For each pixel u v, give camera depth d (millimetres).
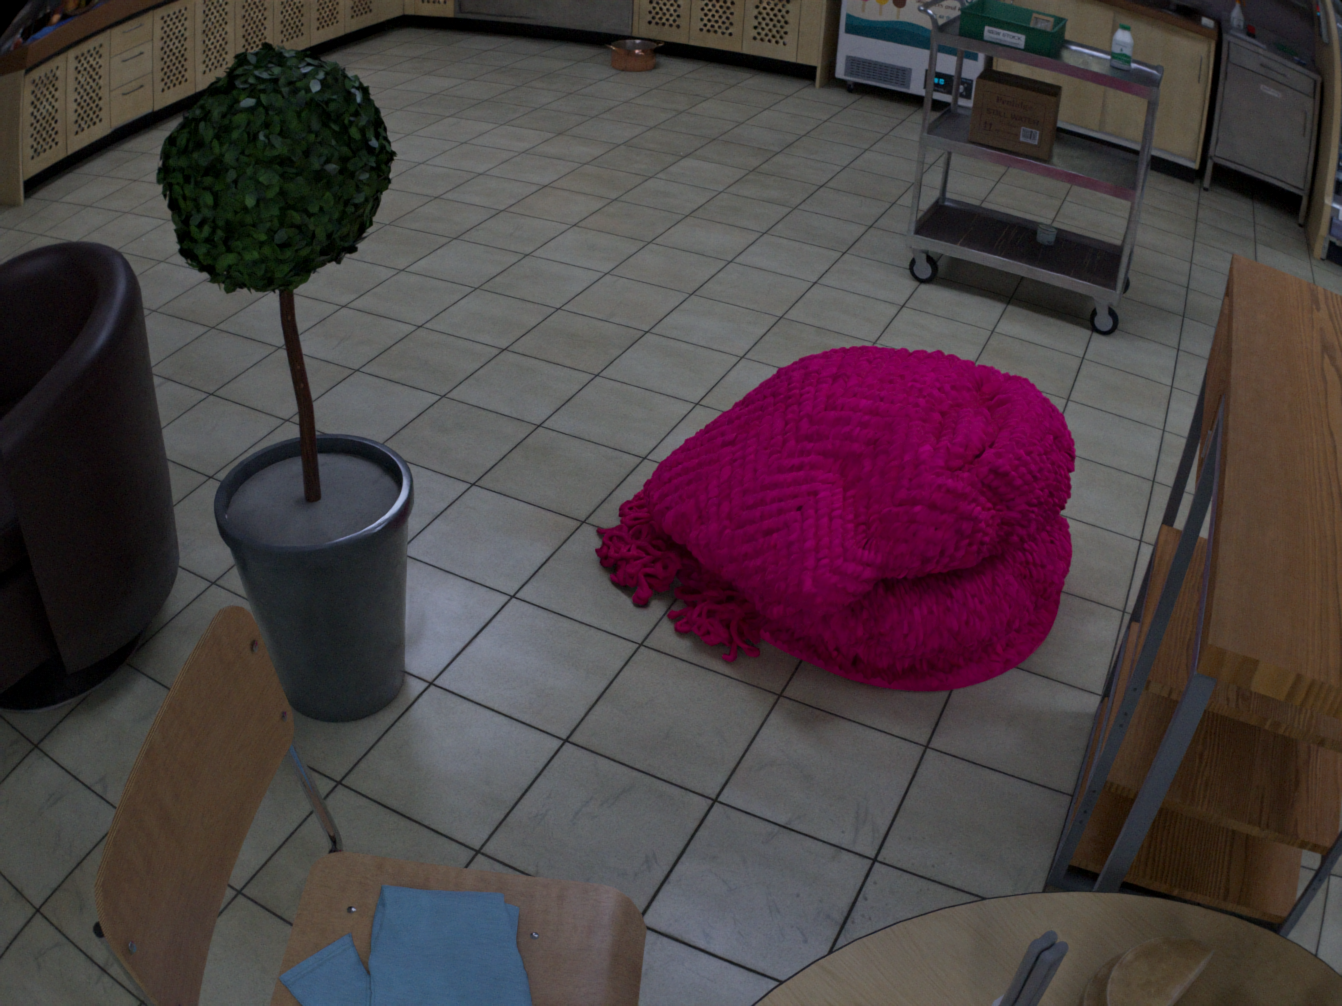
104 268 1999
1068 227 4459
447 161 4632
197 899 1029
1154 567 1877
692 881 1919
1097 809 1984
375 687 2135
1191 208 4895
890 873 1947
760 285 3769
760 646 2398
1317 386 1352
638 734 2185
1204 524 2837
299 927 1273
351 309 3515
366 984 1215
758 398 2440
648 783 2090
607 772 2105
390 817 1983
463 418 3032
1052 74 5230
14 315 2131
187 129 1537
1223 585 1000
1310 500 1128
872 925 1857
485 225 4077
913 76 5534
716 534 2356
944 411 2296
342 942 1262
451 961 1229
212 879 1069
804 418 2326
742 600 2430
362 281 3679
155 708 2134
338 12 6063
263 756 1204
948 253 3746
